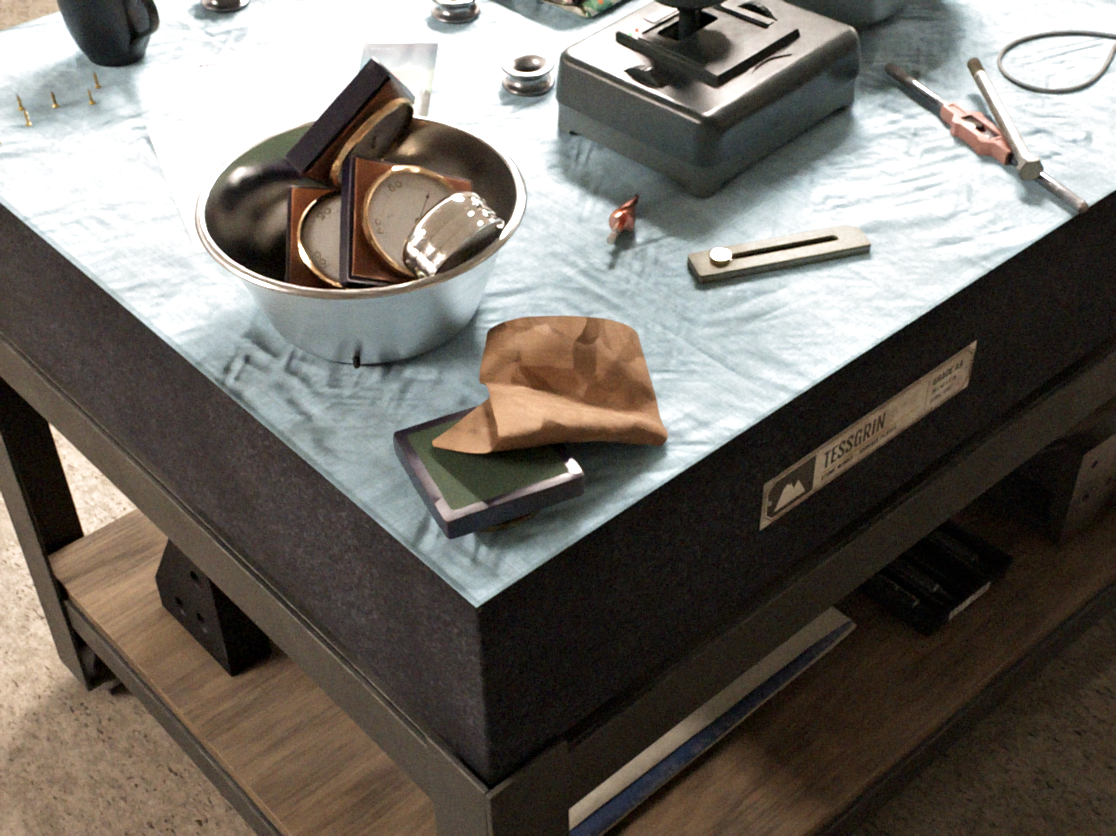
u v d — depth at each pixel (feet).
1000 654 5.980
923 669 5.929
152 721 6.729
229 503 4.268
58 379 5.060
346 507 3.637
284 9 5.355
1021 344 4.567
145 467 4.742
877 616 6.127
